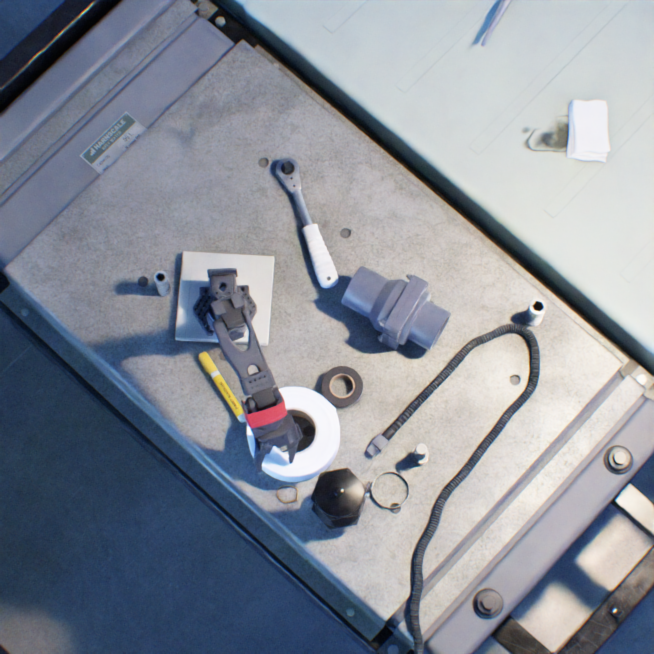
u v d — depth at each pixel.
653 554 2.952
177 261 3.121
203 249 3.127
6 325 3.683
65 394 3.640
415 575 2.948
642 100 3.216
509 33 3.255
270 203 3.152
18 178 3.177
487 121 3.204
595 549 3.548
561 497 3.007
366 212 3.146
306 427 3.041
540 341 3.078
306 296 3.102
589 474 3.017
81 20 3.255
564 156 3.184
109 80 3.230
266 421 2.849
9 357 3.663
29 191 3.167
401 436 3.030
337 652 3.488
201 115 3.201
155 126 3.195
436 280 3.110
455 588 2.962
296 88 3.215
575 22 3.261
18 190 3.169
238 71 3.225
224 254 3.108
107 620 3.504
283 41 3.264
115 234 3.136
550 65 3.235
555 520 2.994
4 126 3.204
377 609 2.946
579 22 3.261
